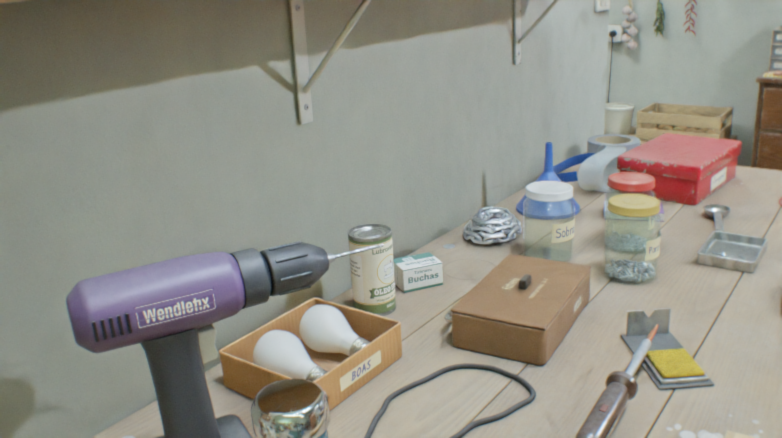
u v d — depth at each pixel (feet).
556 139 5.123
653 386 2.447
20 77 1.987
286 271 1.957
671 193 4.292
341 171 3.213
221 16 2.534
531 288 2.868
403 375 2.609
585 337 2.801
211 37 2.513
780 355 2.584
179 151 2.477
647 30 12.300
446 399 2.446
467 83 3.992
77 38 2.108
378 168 3.435
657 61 12.355
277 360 2.480
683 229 3.865
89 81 2.162
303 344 2.849
